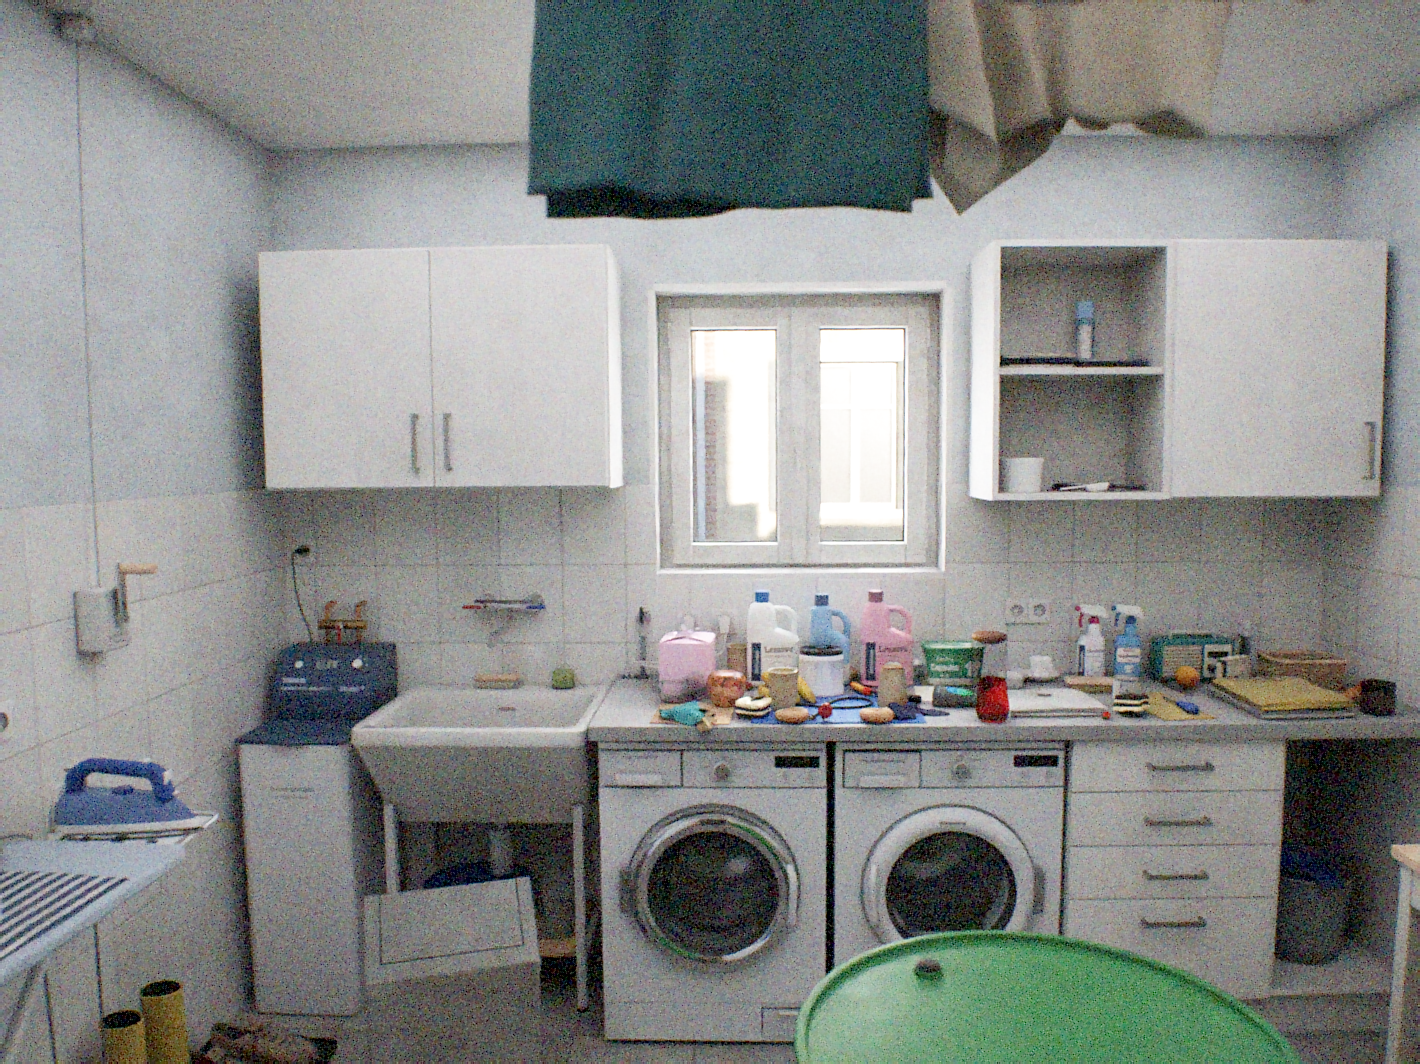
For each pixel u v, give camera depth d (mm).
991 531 3183
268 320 2867
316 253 2848
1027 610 3191
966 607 3205
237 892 2912
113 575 2351
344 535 3243
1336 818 3030
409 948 2233
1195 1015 1270
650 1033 2738
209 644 2781
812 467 3297
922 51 1141
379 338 2862
